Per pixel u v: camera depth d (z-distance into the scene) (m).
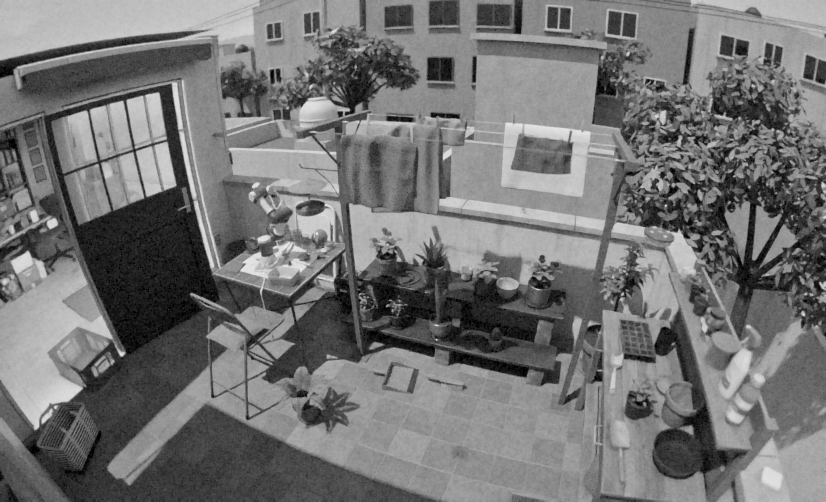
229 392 2.455
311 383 2.252
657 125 3.665
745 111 3.156
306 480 1.926
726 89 3.069
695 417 1.367
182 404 2.300
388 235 2.912
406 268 3.169
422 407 2.455
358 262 3.428
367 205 1.853
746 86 2.869
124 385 2.359
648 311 2.643
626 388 1.556
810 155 2.804
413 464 2.068
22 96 1.508
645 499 1.088
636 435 1.330
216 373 2.603
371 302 2.894
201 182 3.284
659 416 1.406
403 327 2.863
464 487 1.937
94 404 2.138
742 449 0.891
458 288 2.920
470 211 2.830
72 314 3.029
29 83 1.440
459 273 3.111
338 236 3.370
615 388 1.560
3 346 2.423
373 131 1.996
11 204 3.926
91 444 1.785
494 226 2.843
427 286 2.939
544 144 1.756
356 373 2.711
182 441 2.034
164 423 2.130
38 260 3.628
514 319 3.159
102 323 2.967
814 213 2.124
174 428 2.111
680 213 3.020
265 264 2.547
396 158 1.704
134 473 1.750
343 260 3.478
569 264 2.778
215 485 1.809
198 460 1.936
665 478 1.145
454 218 2.921
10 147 3.870
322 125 1.901
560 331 3.065
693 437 1.195
